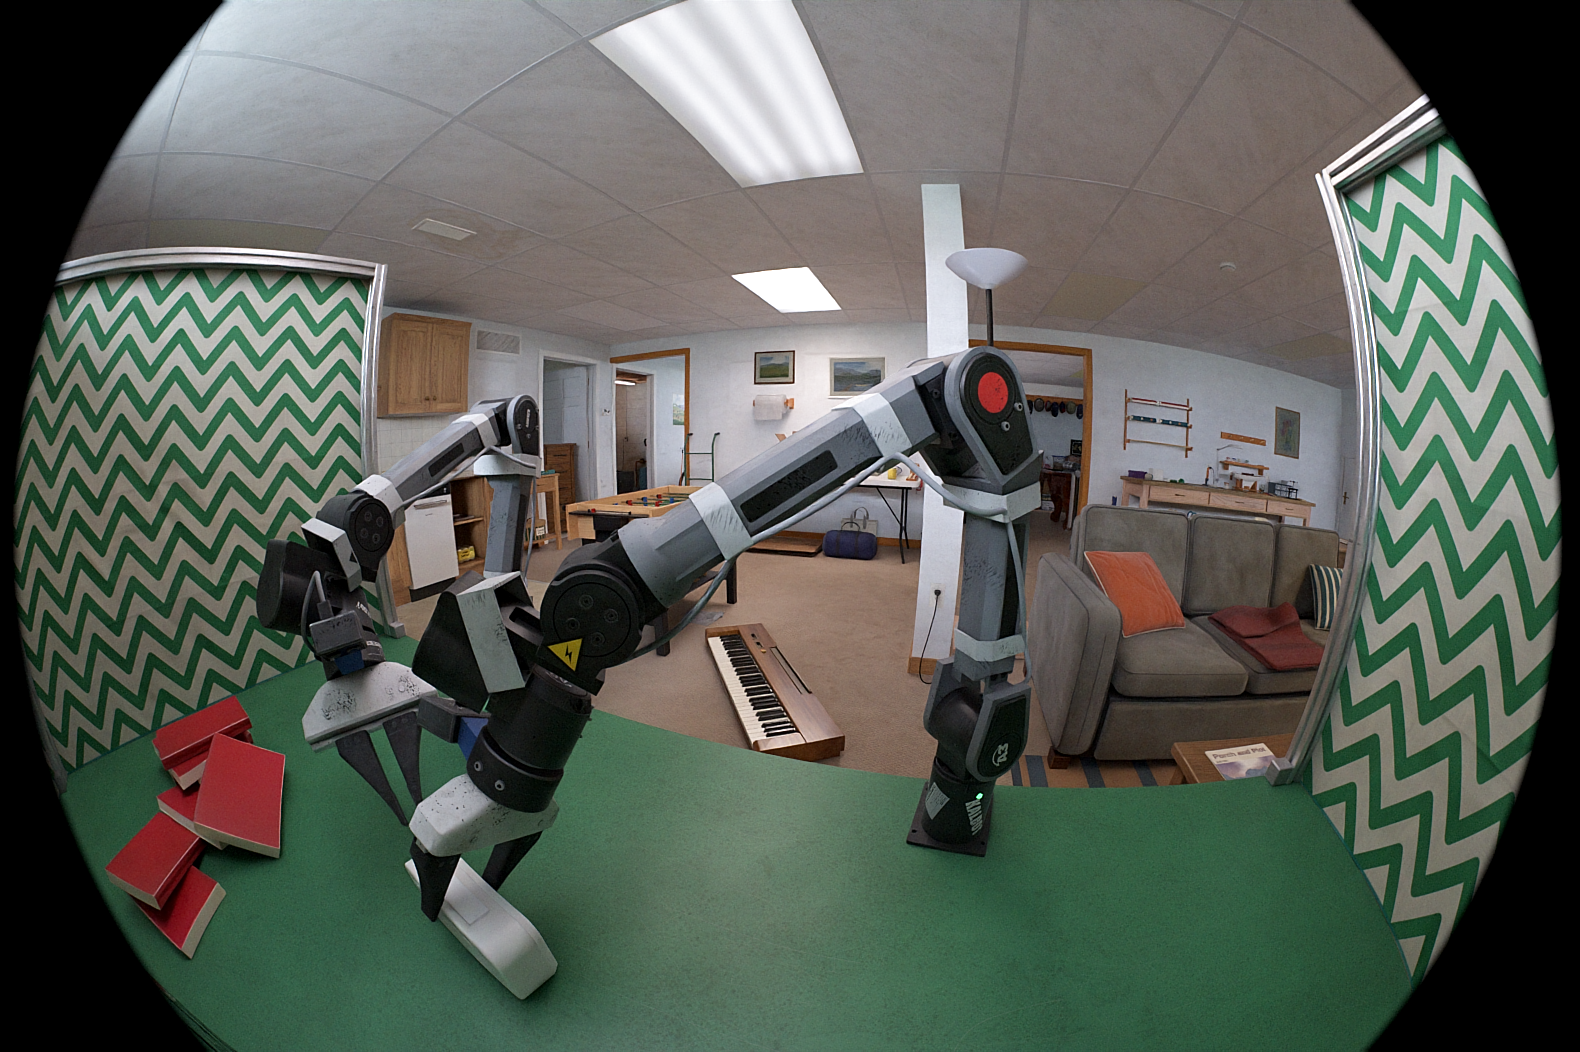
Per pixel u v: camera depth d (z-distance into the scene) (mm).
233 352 382
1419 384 146
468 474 3229
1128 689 1251
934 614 2062
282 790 295
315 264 487
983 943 271
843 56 972
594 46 830
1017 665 2252
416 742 288
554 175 1581
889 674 2230
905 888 343
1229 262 1640
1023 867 346
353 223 1368
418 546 2841
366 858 272
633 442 10735
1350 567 281
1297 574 1454
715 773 513
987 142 1359
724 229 2416
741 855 388
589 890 324
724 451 5409
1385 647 211
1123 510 1807
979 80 992
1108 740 1300
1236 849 271
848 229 2403
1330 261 1027
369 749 257
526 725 246
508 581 278
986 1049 173
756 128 1413
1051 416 7965
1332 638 300
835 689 2096
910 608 3141
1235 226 1280
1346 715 258
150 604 247
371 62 497
